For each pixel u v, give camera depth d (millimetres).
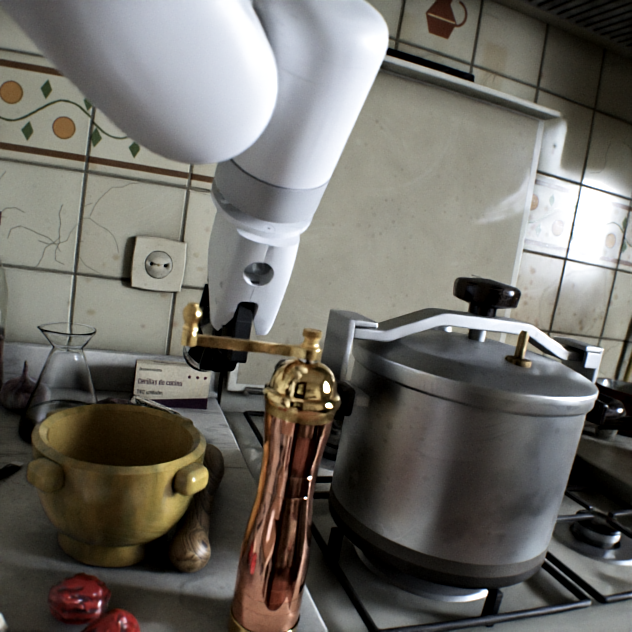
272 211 344
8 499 476
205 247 832
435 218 910
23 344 767
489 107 906
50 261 768
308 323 873
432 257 921
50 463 371
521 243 975
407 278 914
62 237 767
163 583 405
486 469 410
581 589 510
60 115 731
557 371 449
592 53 971
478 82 912
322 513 595
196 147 237
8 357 757
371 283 895
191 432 466
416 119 868
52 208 754
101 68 198
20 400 661
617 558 574
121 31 187
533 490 420
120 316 815
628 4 780
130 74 201
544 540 450
